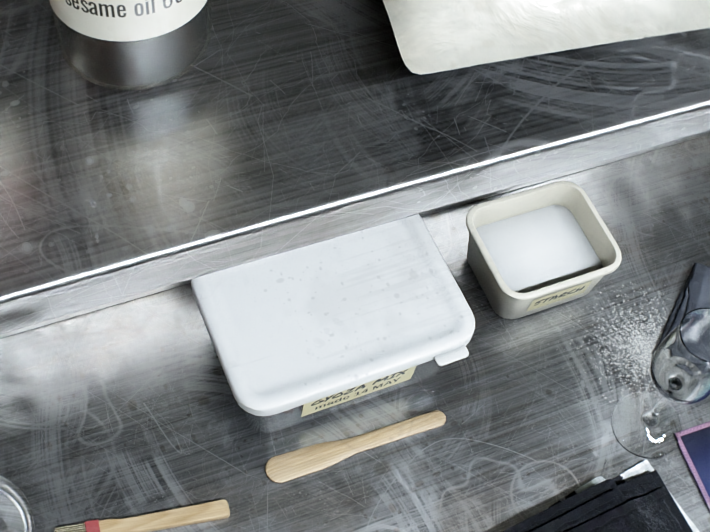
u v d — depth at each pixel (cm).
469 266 101.8
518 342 97.8
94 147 43.9
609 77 48.8
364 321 87.6
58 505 85.4
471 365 96.0
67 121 44.5
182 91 45.9
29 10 47.9
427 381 94.8
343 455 89.8
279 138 45.0
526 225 100.5
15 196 42.2
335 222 44.5
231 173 43.8
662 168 110.8
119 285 42.0
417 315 88.4
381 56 48.1
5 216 41.7
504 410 93.9
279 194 43.4
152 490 87.0
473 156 45.4
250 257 44.2
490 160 45.4
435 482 89.6
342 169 44.4
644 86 48.7
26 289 40.0
